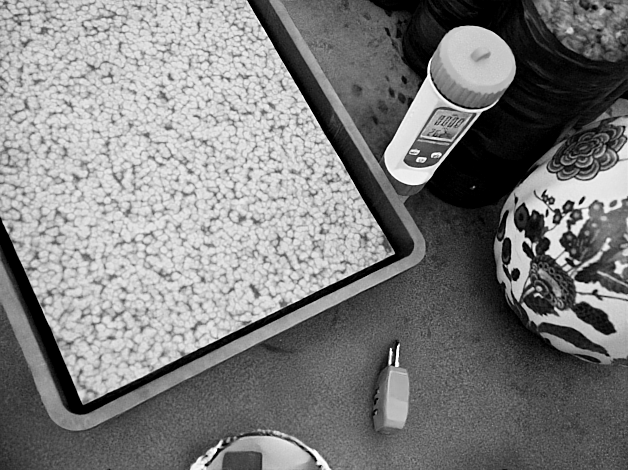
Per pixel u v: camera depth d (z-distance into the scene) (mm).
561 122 447
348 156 489
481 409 488
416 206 541
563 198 406
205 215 448
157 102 474
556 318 427
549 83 409
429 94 400
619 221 381
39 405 431
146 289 420
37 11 482
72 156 445
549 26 390
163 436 439
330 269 452
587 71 394
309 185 474
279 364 470
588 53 387
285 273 445
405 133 438
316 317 488
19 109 451
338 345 484
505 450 479
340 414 465
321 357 478
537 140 461
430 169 467
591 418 501
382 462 457
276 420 454
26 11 481
